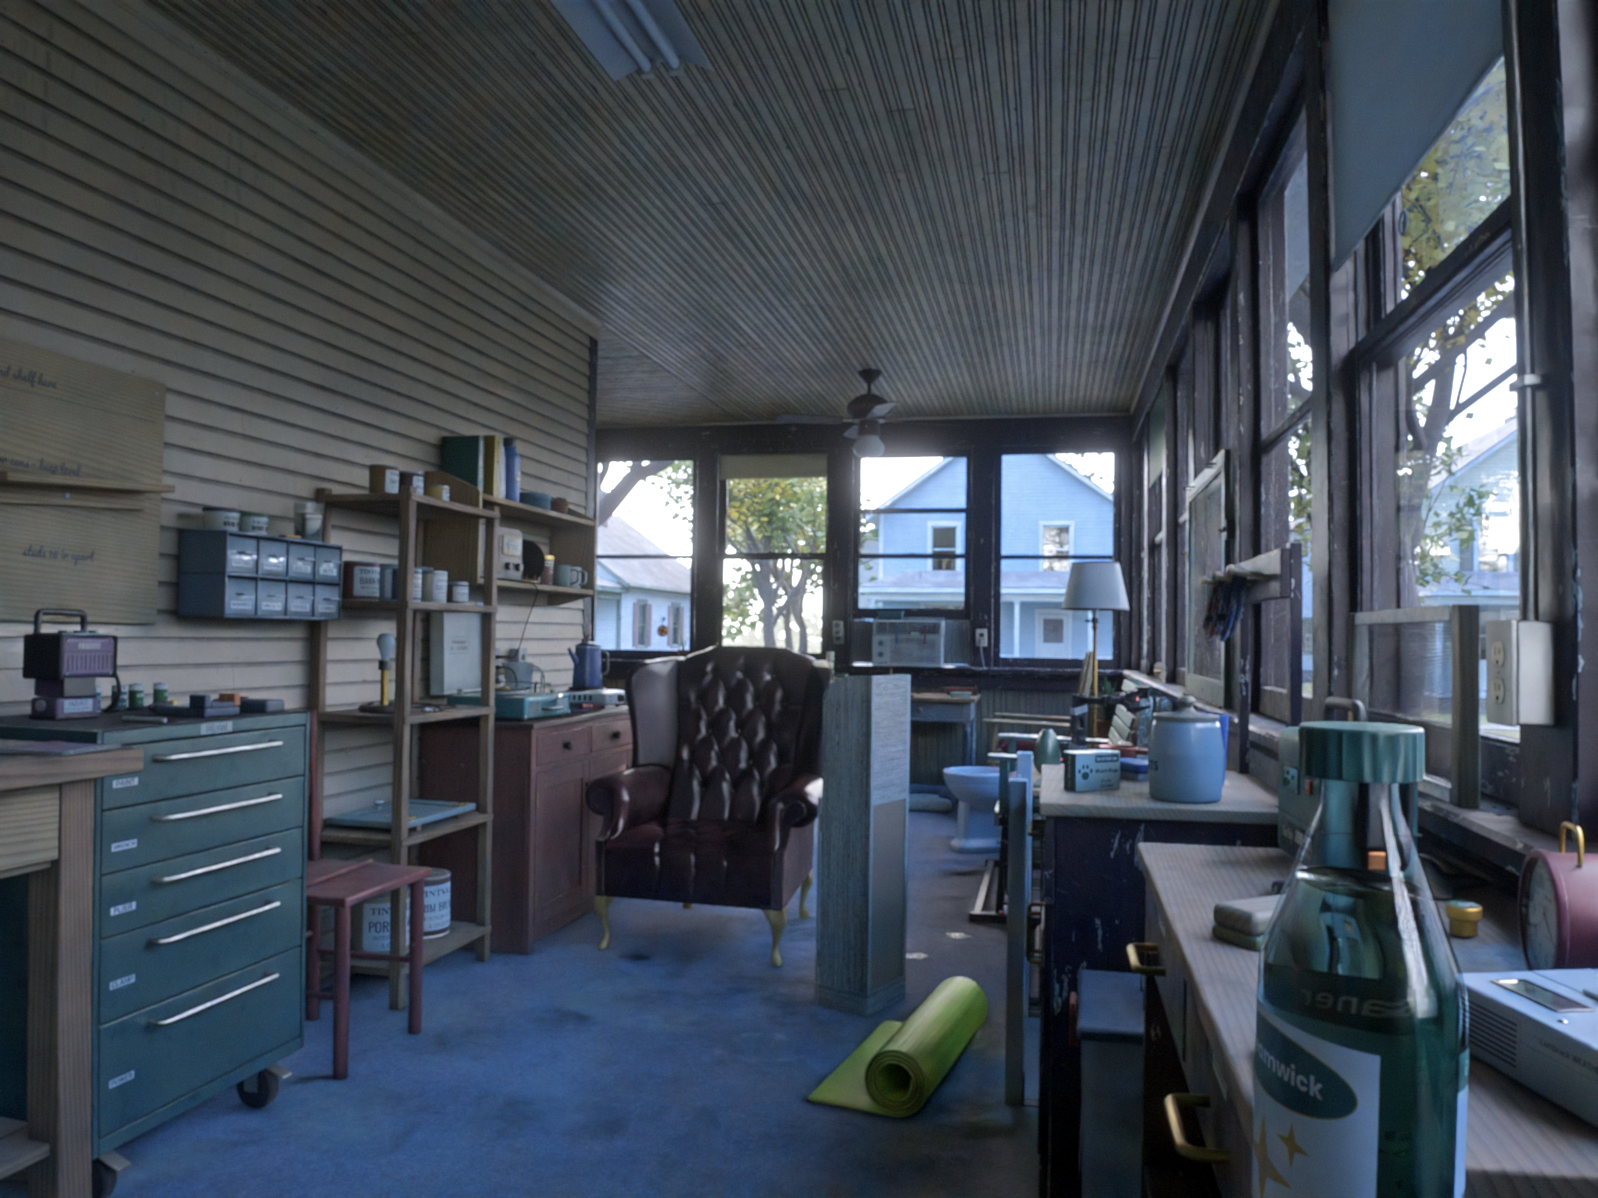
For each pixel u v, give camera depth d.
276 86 3.041
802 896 4.376
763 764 4.264
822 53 2.866
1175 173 3.552
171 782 2.176
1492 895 1.208
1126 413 7.335
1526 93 1.205
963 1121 2.538
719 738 4.344
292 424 3.241
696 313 5.250
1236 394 3.203
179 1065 2.187
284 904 2.510
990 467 7.532
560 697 4.028
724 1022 3.180
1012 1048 2.635
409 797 3.790
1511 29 1.193
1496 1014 0.698
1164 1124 1.482
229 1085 2.324
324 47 2.833
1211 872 1.331
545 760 3.926
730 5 2.638
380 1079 2.703
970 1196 2.187
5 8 2.265
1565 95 1.123
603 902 3.881
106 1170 2.035
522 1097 2.625
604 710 4.517
